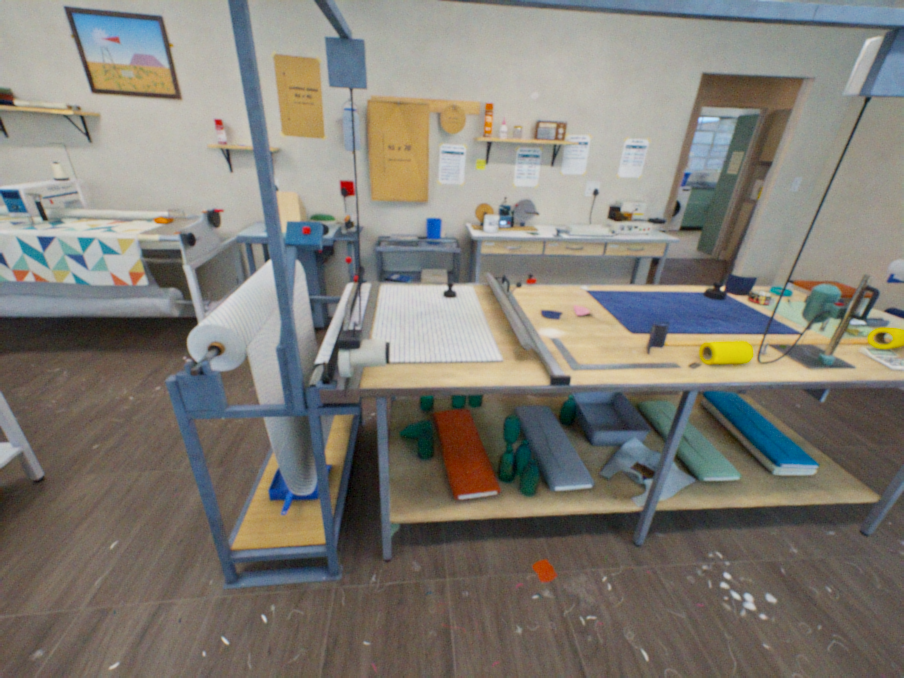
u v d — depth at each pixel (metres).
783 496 1.831
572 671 1.367
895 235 3.150
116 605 1.499
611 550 1.770
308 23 2.879
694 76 3.262
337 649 1.394
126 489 1.958
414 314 1.758
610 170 3.512
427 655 1.388
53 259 2.612
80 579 1.577
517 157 3.391
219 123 3.000
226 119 3.081
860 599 1.642
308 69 2.992
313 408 1.260
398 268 3.708
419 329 1.625
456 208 3.524
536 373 1.369
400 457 1.935
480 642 1.430
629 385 1.325
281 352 1.166
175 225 3.370
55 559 1.645
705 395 2.372
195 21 2.820
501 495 1.757
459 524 1.851
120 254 2.633
